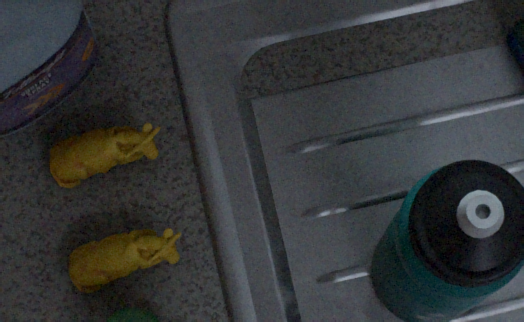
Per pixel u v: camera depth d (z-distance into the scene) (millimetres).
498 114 934
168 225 915
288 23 940
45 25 808
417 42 940
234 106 928
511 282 911
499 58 942
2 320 902
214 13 942
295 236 917
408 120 930
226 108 928
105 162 899
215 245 909
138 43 940
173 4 942
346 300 909
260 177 921
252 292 903
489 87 938
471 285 709
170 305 904
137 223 915
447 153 929
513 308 906
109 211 917
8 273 908
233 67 934
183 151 925
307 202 922
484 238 694
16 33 786
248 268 907
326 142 927
